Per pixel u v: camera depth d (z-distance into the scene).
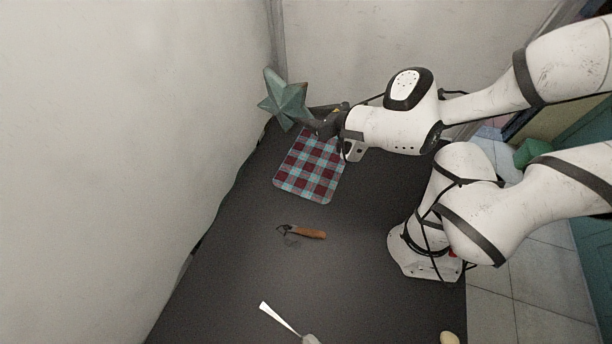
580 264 1.390
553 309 1.272
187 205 0.652
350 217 0.814
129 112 0.428
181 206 0.630
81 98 0.349
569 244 1.464
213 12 0.561
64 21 0.312
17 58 0.278
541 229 1.517
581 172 0.357
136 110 0.442
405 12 0.699
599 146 0.367
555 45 0.357
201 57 0.568
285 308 0.664
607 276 1.193
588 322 1.240
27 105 0.298
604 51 0.327
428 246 0.563
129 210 0.490
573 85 0.360
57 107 0.326
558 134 1.726
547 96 0.392
